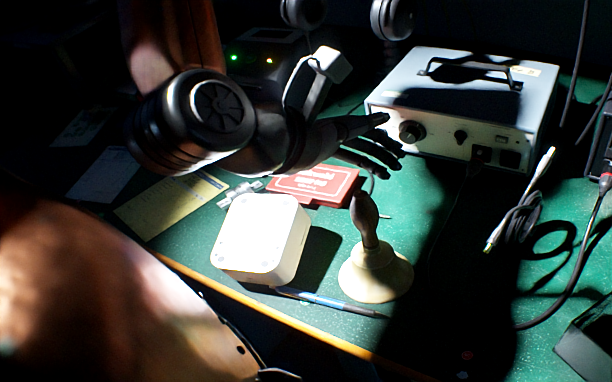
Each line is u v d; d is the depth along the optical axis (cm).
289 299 53.2
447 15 94.2
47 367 13.5
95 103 92.6
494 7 88.0
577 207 55.8
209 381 18.8
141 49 30.7
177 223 65.7
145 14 30.2
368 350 46.8
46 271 17.0
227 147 30.0
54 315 15.3
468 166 58.8
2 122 177.3
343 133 41.1
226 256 52.8
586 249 50.8
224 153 30.3
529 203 47.7
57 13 126.0
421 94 62.6
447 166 65.4
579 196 57.0
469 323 46.4
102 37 177.4
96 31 176.4
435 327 47.4
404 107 61.3
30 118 172.9
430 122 61.4
